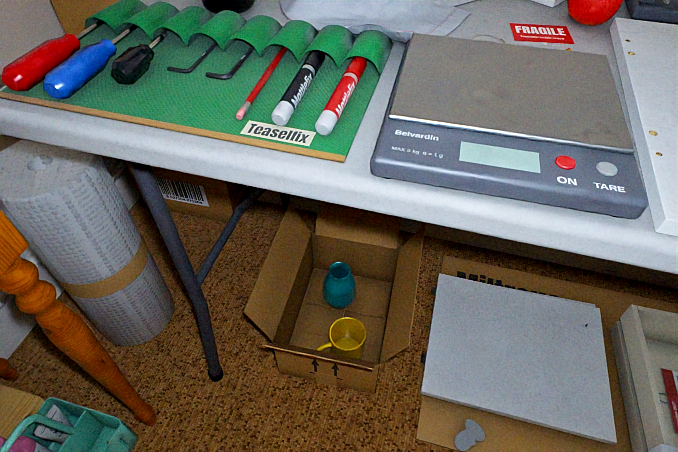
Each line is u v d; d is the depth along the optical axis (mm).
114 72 474
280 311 951
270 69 500
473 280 1196
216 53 536
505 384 977
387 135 396
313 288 1177
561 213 370
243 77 501
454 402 963
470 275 1207
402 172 378
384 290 1174
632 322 1003
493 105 415
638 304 1150
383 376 1027
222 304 1151
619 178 360
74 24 946
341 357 859
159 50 540
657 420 846
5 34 907
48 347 1070
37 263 1076
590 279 1209
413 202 390
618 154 380
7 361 982
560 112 408
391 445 930
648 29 556
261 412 973
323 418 965
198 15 573
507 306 1107
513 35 576
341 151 417
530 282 1193
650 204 374
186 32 547
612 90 433
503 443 927
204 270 845
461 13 613
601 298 1161
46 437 844
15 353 1059
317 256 1177
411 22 596
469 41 497
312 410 976
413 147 385
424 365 1045
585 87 436
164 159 439
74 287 878
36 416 750
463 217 386
